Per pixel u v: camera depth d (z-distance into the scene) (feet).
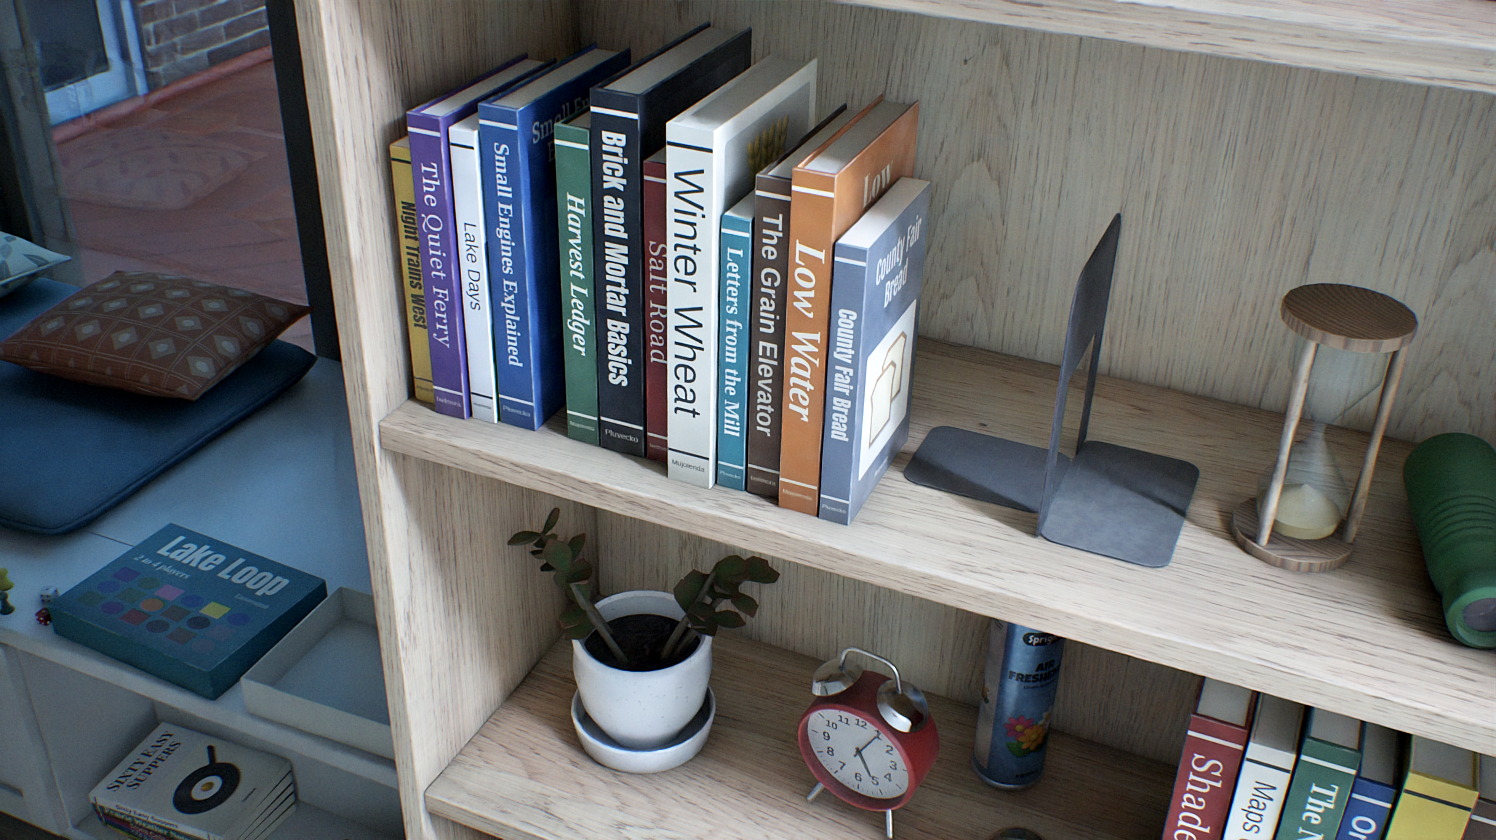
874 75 3.297
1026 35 3.116
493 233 2.918
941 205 3.378
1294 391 2.614
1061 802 3.720
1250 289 3.174
